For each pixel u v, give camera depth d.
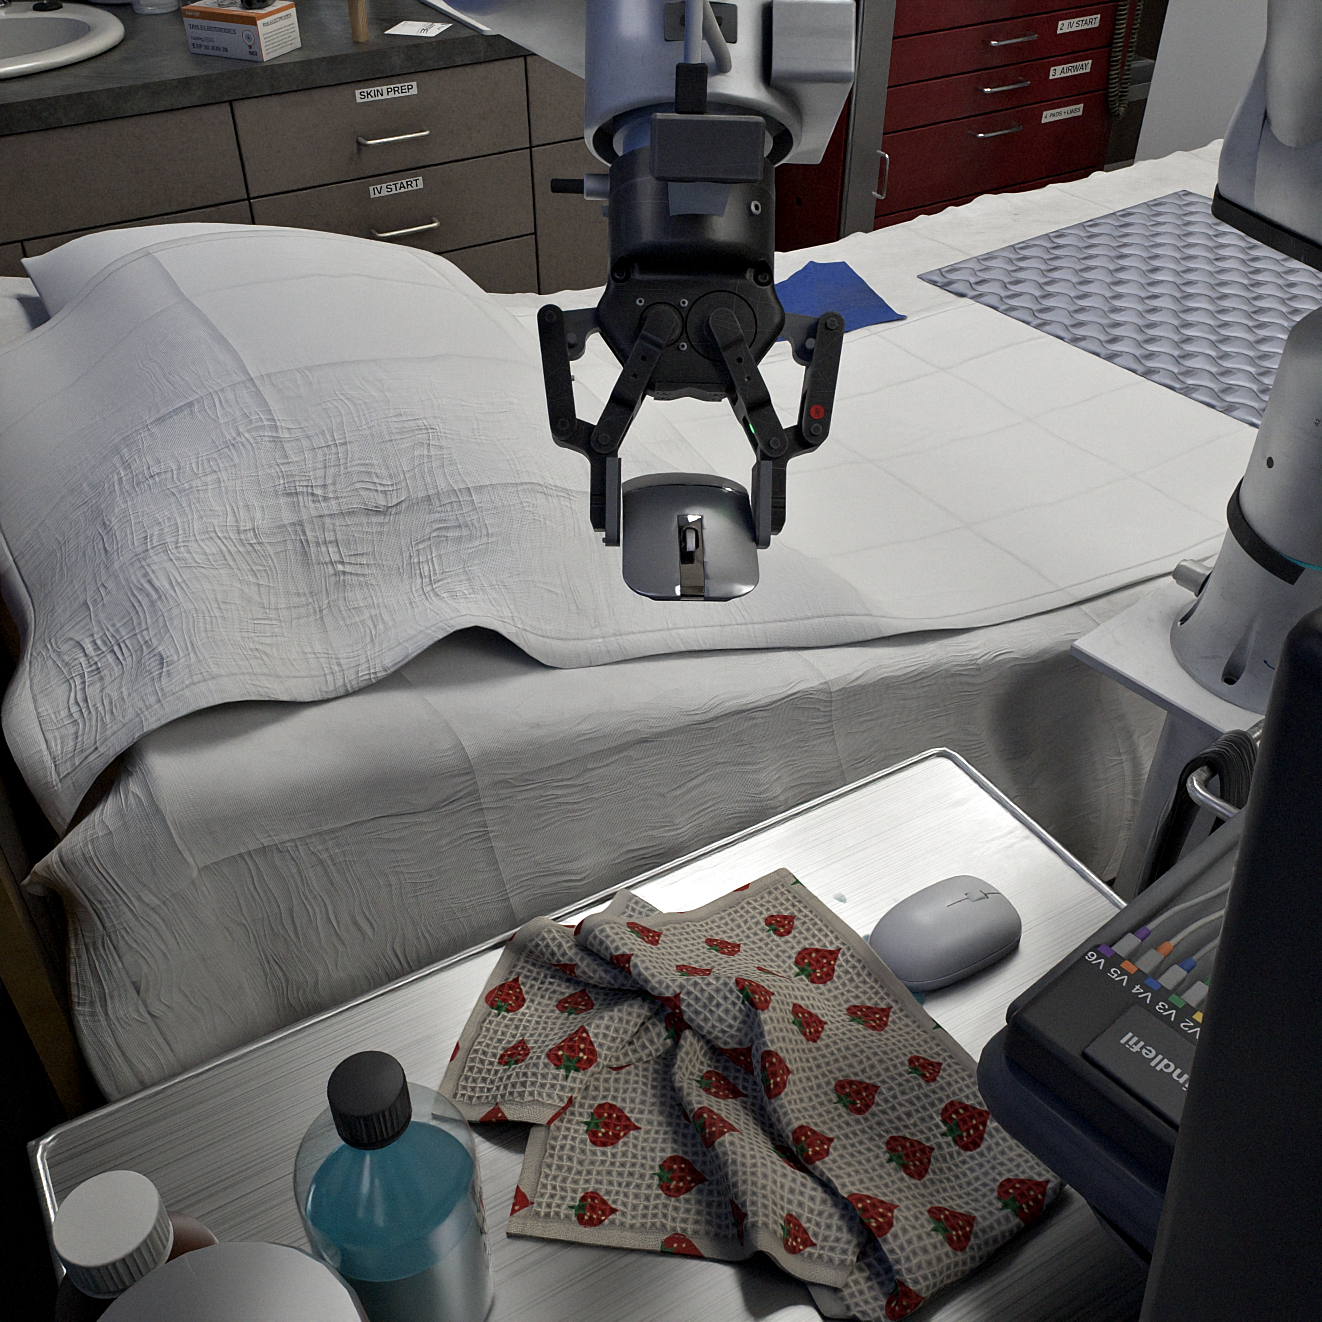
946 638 1.116
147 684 0.800
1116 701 1.251
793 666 1.027
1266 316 1.727
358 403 0.971
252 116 1.907
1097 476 1.412
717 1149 0.686
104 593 0.851
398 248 1.287
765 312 0.592
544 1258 0.673
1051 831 1.234
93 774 0.771
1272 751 0.170
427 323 1.094
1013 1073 0.608
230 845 0.785
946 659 1.093
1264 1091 0.209
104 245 1.229
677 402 1.469
